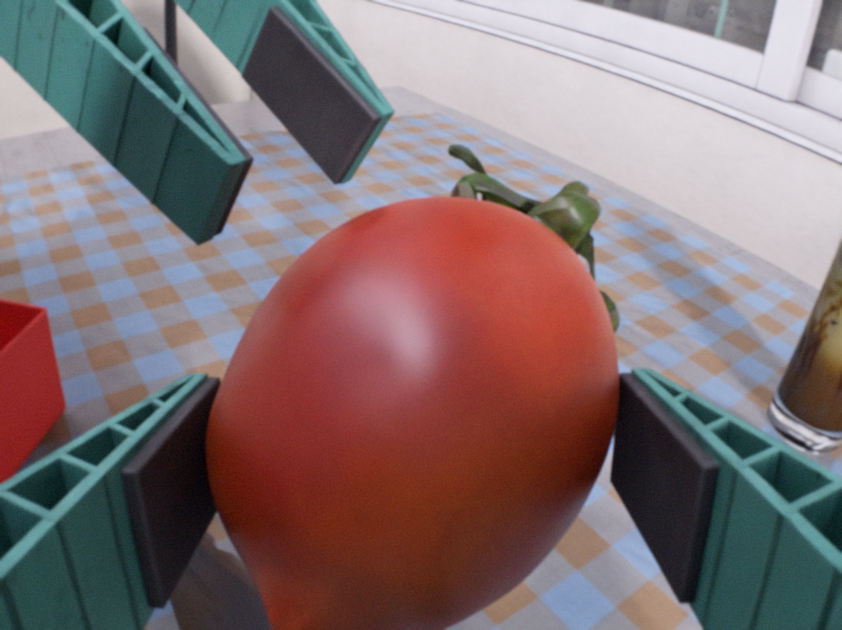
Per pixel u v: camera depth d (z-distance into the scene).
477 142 0.879
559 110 0.920
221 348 0.437
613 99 0.837
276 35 0.116
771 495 0.055
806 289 0.617
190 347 0.434
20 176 0.656
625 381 0.092
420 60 1.152
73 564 0.053
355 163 0.121
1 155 0.710
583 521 0.341
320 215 0.630
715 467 0.064
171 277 0.507
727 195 0.737
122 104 0.091
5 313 0.326
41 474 0.061
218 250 0.552
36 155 0.715
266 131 0.839
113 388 0.390
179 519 0.076
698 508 0.066
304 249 0.568
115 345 0.426
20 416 0.309
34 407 0.322
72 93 0.096
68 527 0.053
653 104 0.788
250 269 0.530
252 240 0.573
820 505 0.053
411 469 0.066
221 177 0.090
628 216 0.714
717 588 0.063
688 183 0.778
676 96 0.759
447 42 1.079
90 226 0.569
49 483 0.062
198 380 0.092
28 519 0.053
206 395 0.089
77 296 0.470
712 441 0.068
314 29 0.115
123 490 0.065
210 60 1.700
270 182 0.689
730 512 0.061
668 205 0.812
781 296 0.594
